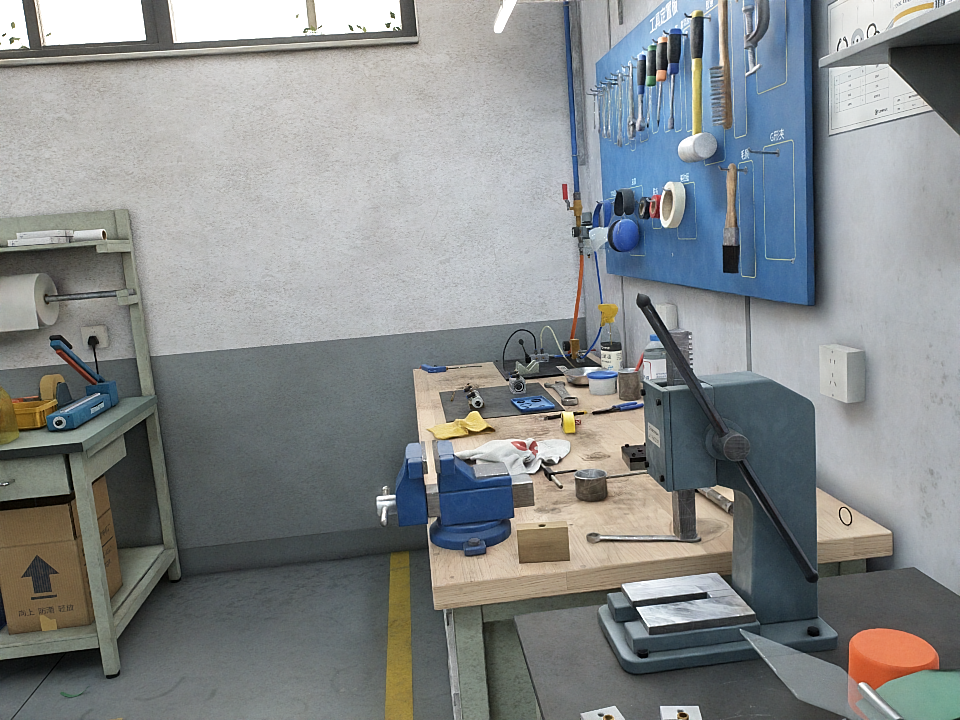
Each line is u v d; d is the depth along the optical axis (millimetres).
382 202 3183
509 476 1319
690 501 977
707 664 942
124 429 2817
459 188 3205
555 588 1193
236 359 3216
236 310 3188
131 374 3184
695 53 1709
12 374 3138
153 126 3056
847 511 1332
